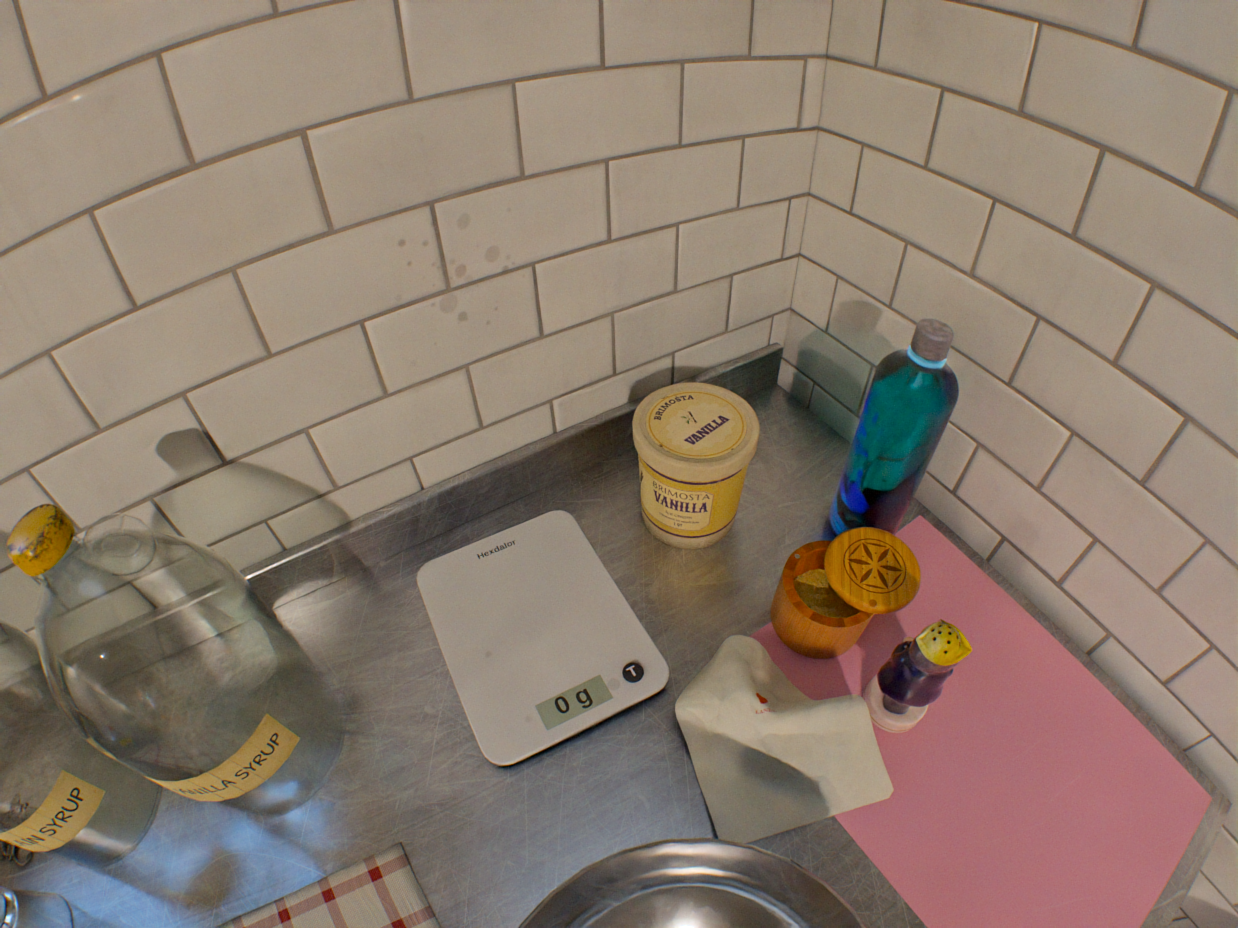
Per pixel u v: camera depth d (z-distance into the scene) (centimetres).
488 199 42.1
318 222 35.9
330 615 52.0
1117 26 26.4
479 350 50.2
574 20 36.3
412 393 49.0
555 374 56.9
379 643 50.1
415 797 40.2
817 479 64.1
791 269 66.5
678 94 44.5
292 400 42.6
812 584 50.8
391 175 36.8
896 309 56.5
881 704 43.5
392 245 40.1
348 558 53.9
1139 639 42.0
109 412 33.7
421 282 43.2
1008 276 43.7
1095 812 35.4
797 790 40.0
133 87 23.6
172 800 37.2
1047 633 48.4
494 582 53.1
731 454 49.4
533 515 61.1
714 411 53.3
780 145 53.7
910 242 51.6
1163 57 24.8
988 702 44.2
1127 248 33.4
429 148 37.0
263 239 34.3
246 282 35.2
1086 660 45.8
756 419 52.3
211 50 25.2
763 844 37.6
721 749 41.4
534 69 37.3
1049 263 39.8
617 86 41.4
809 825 38.4
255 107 28.9
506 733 42.8
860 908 33.5
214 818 36.8
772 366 73.5
